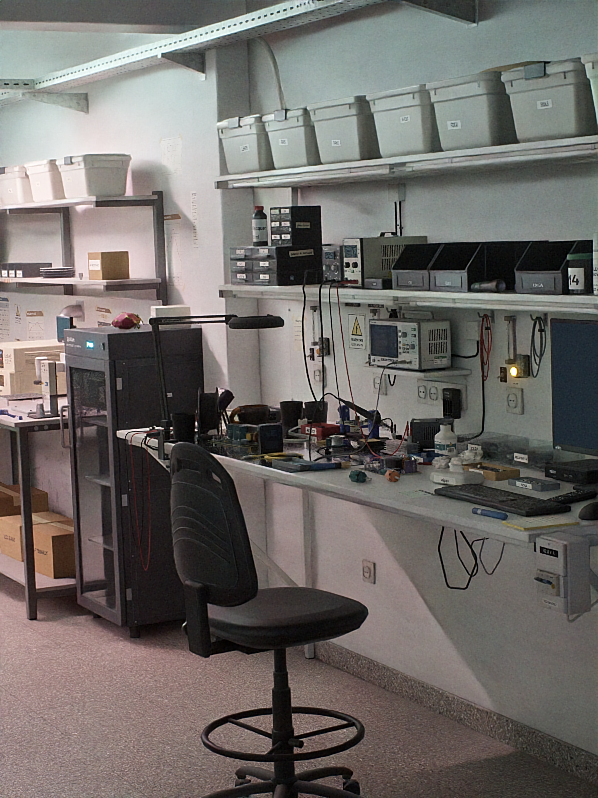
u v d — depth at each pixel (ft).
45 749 17.944
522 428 16.524
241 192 21.890
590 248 14.427
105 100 26.501
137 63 22.903
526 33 16.303
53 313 28.791
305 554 21.163
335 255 18.007
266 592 15.674
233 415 18.951
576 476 14.601
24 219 30.602
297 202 20.745
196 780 16.747
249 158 19.593
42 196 26.392
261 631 14.392
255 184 19.456
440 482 14.882
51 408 24.379
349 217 19.740
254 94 21.738
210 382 22.521
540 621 16.875
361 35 19.155
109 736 18.328
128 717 19.026
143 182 25.356
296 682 20.243
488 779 16.460
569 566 12.123
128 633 23.050
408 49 18.269
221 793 15.214
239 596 14.334
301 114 18.191
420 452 17.019
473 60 17.159
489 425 17.045
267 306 21.885
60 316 25.286
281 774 15.270
